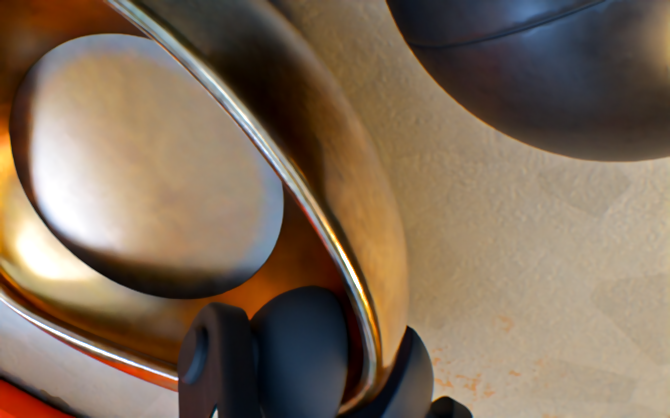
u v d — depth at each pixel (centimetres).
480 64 8.2
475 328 17.7
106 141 18.2
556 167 14.4
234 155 16.9
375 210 11.7
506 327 17.3
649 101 7.3
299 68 11.2
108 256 20.6
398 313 12.6
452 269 17.0
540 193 14.9
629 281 15.1
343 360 14.0
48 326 20.6
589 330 16.3
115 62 16.6
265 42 10.9
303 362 14.1
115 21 15.7
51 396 27.3
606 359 16.5
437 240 16.7
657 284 14.8
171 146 17.5
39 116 18.5
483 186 15.4
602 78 7.3
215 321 14.6
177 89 16.4
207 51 10.1
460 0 7.8
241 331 14.4
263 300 18.6
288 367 14.2
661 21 6.5
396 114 15.3
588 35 7.0
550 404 18.1
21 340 25.9
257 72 10.5
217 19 10.6
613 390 16.9
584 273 15.5
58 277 21.4
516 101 8.3
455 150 15.2
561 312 16.3
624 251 14.8
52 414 27.0
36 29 16.4
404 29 9.4
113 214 19.6
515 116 8.7
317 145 10.8
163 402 24.6
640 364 16.2
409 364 14.4
